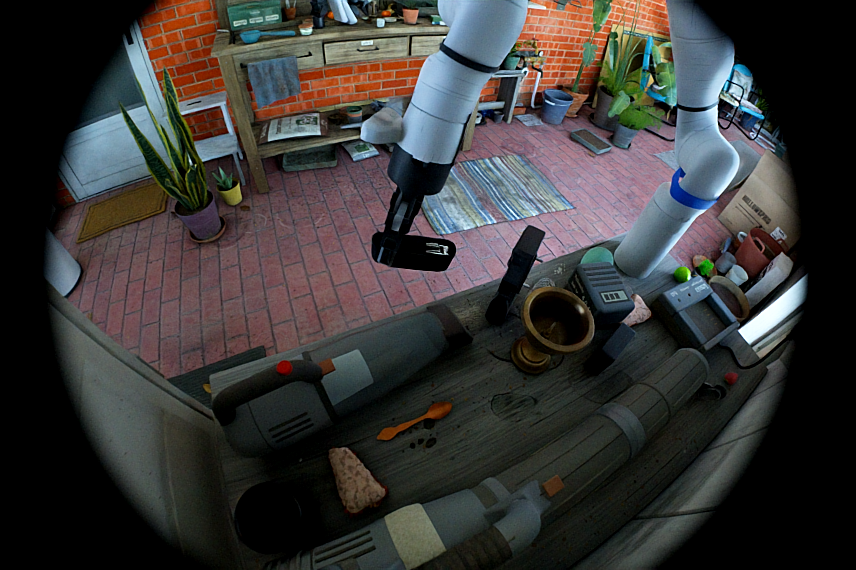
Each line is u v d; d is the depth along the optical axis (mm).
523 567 343
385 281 1606
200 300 1452
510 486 327
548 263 675
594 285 544
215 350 1302
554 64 2784
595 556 334
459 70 300
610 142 2768
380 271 1642
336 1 1411
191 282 1508
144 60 1498
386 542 275
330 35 1438
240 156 2161
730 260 1820
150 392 350
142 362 360
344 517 373
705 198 487
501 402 487
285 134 1904
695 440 448
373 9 1642
